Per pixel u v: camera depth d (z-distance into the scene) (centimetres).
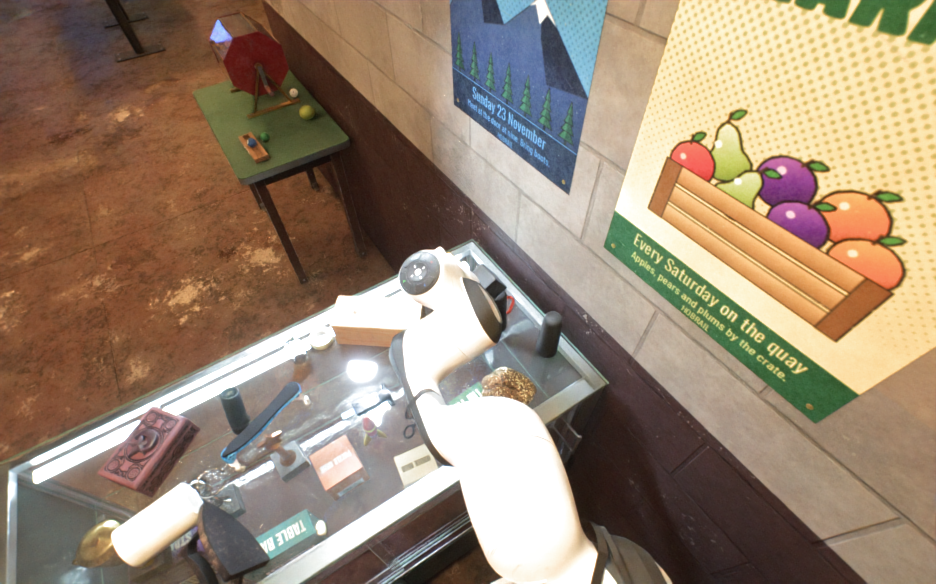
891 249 47.0
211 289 250.4
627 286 86.0
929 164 41.7
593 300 97.9
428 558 130.2
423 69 117.4
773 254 57.9
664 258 74.5
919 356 49.2
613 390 107.3
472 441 47.6
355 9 137.8
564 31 71.2
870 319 51.6
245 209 291.5
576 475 152.7
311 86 227.9
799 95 47.8
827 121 46.7
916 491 56.3
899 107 41.7
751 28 48.9
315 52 195.0
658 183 68.7
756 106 51.8
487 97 97.8
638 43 61.2
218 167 321.4
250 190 303.4
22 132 361.0
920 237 44.6
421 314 106.8
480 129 106.5
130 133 354.5
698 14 52.9
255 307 241.2
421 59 115.9
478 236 134.7
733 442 79.8
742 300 65.0
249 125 211.9
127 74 417.5
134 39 432.4
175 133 351.8
